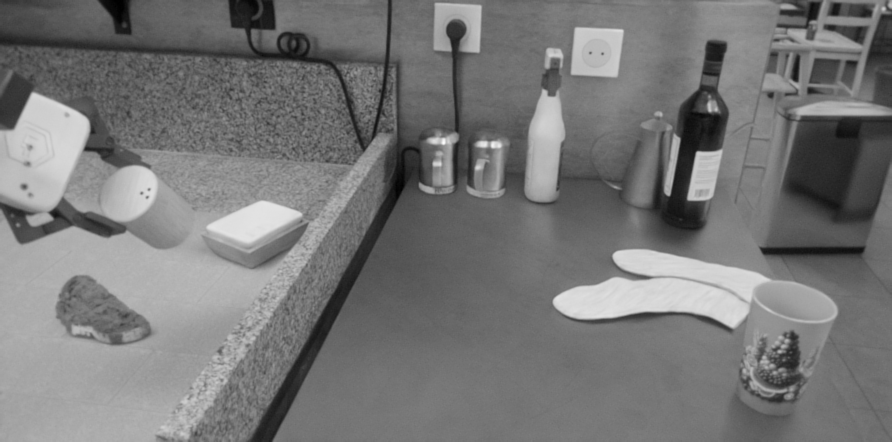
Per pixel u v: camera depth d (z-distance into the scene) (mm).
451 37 1225
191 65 1315
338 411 731
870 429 1975
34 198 608
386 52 1239
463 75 1291
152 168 1327
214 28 1319
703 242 1106
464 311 909
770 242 2893
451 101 1316
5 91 519
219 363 679
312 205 1194
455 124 1305
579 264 1031
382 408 737
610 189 1291
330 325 995
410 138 1360
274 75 1301
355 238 1095
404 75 1307
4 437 682
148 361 794
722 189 1316
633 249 1078
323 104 1312
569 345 847
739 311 911
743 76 1222
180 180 1278
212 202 1194
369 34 1283
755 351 726
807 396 773
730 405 756
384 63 1302
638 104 1269
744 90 1232
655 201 1209
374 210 1210
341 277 1032
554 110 1172
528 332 870
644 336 869
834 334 2398
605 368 809
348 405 740
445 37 1257
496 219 1162
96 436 686
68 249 1026
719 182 1311
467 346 840
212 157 1387
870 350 2319
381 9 1260
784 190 2790
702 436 712
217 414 643
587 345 848
